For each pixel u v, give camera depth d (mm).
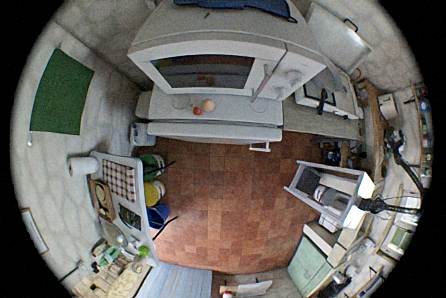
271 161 1279
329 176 928
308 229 1135
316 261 688
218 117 435
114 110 810
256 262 1241
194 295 691
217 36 170
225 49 195
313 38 170
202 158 1282
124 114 959
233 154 1283
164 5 173
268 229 1259
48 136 181
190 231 1259
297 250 1130
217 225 1262
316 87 440
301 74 228
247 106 437
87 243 307
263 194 1271
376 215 379
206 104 383
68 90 254
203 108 409
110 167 540
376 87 417
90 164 472
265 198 1270
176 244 1250
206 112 436
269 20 170
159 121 451
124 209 539
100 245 402
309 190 1020
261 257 1244
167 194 1271
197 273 1121
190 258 1243
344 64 394
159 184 1194
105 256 343
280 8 143
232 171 1278
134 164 549
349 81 433
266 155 1281
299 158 1281
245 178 1276
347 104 439
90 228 408
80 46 230
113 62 603
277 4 141
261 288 781
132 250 532
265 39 170
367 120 741
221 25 169
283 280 930
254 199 1270
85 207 437
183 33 172
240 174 1277
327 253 628
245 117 436
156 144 1284
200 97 437
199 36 170
